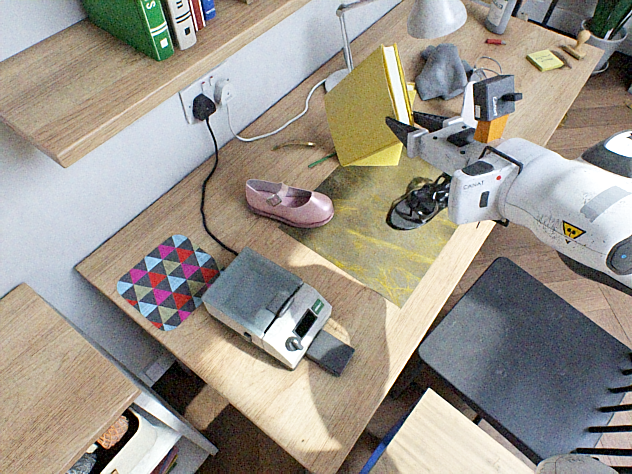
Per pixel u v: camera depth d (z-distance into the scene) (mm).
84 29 654
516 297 1200
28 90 574
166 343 817
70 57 615
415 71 1290
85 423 682
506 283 1224
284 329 749
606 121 2282
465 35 1400
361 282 896
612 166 427
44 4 619
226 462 1365
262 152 1095
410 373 1226
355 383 783
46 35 642
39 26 628
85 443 667
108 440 890
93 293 1021
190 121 973
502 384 1068
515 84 1266
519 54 1348
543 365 1096
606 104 2358
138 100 568
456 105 1210
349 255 931
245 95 1100
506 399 1049
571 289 1728
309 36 1195
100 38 642
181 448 1312
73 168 799
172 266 907
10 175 708
